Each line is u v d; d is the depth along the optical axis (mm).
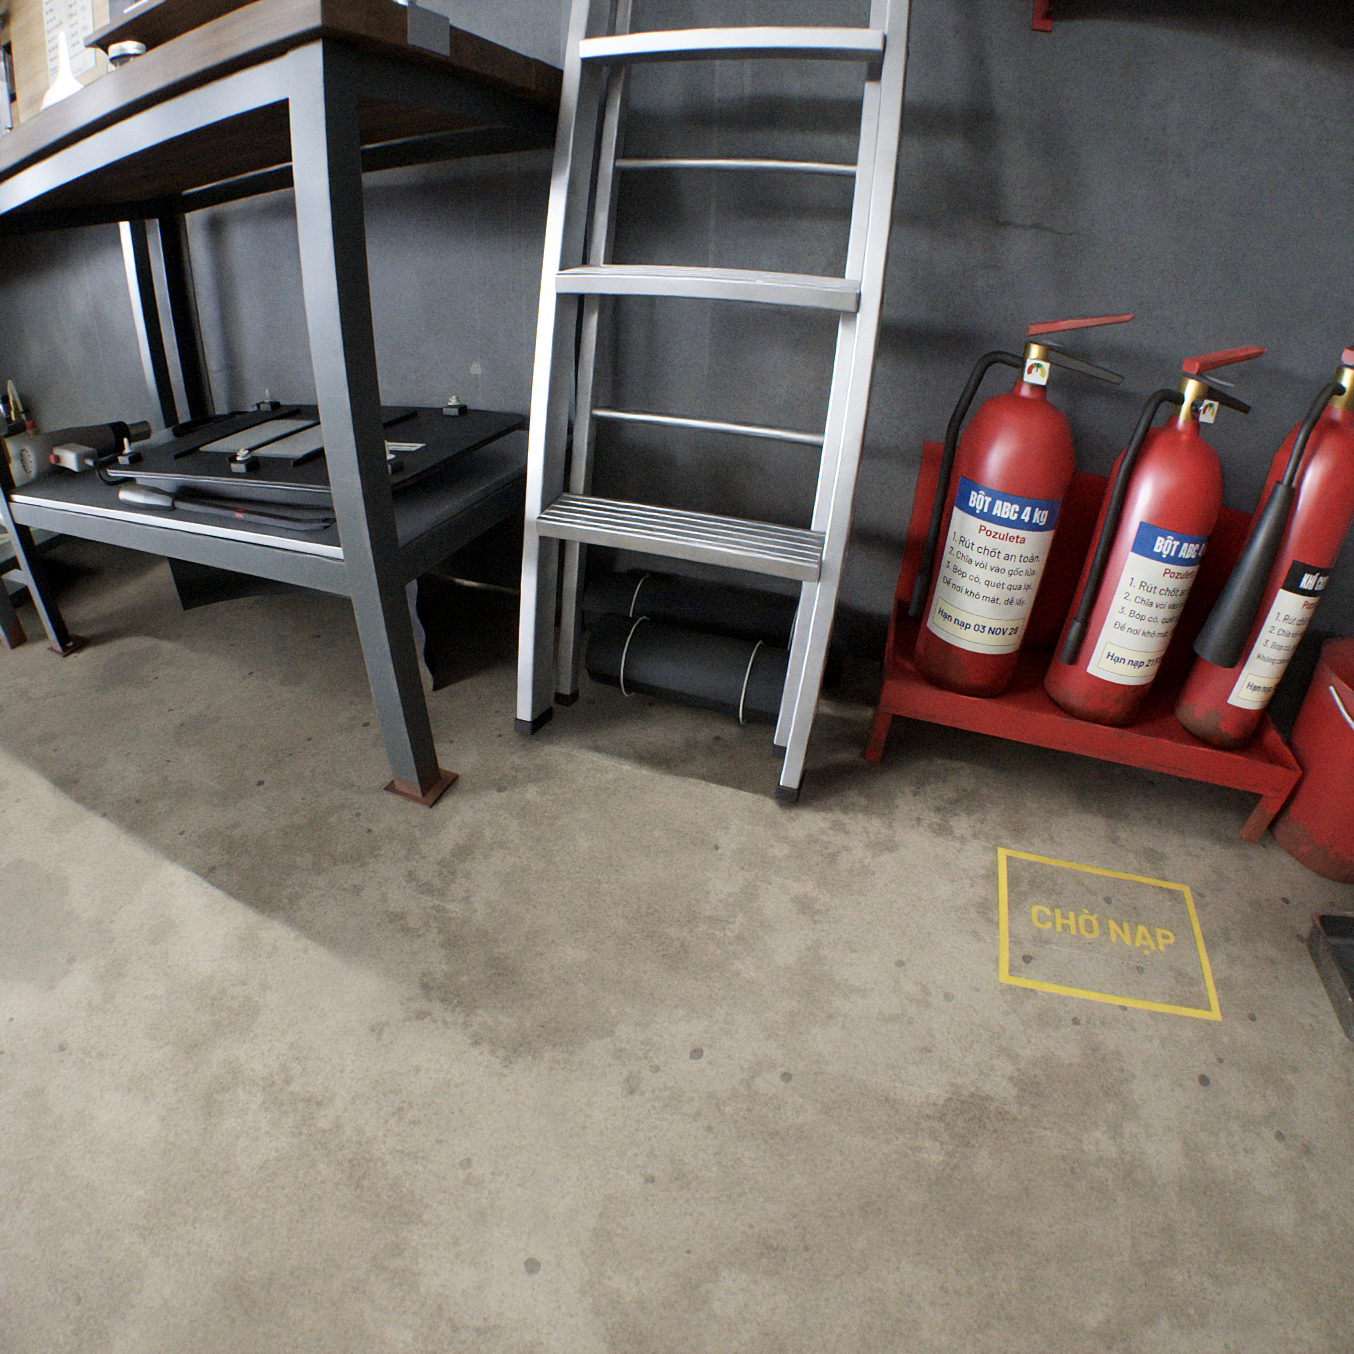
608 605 1036
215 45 382
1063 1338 319
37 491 866
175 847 693
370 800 784
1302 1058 467
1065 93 592
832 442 711
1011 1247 382
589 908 671
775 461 968
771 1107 497
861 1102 497
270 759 834
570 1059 532
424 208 931
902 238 754
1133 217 636
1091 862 712
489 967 606
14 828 681
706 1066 529
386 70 452
